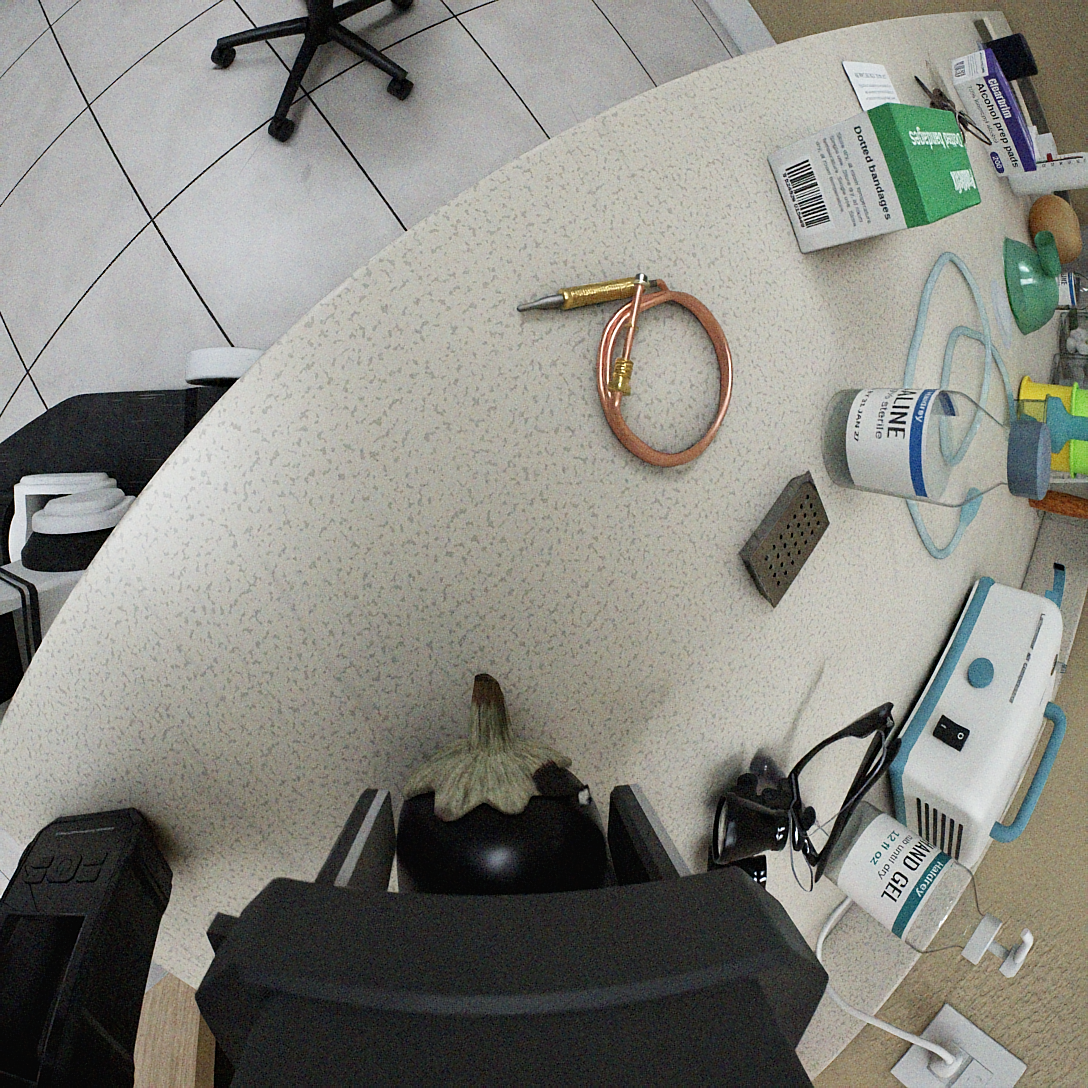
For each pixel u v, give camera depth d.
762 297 0.196
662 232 0.173
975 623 0.308
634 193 0.166
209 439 0.128
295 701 0.150
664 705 0.208
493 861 0.116
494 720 0.145
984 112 0.264
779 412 0.208
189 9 0.600
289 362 0.134
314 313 0.135
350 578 0.152
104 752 0.123
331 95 0.812
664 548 0.194
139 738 0.129
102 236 0.673
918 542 0.281
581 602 0.184
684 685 0.211
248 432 0.133
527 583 0.175
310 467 0.142
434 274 0.146
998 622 0.290
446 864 0.117
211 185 0.758
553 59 0.973
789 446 0.214
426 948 0.063
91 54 0.513
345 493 0.147
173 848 0.137
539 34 0.945
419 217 0.947
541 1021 0.053
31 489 0.475
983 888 0.285
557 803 0.133
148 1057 0.507
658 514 0.191
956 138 0.142
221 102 0.716
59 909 0.075
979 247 0.293
